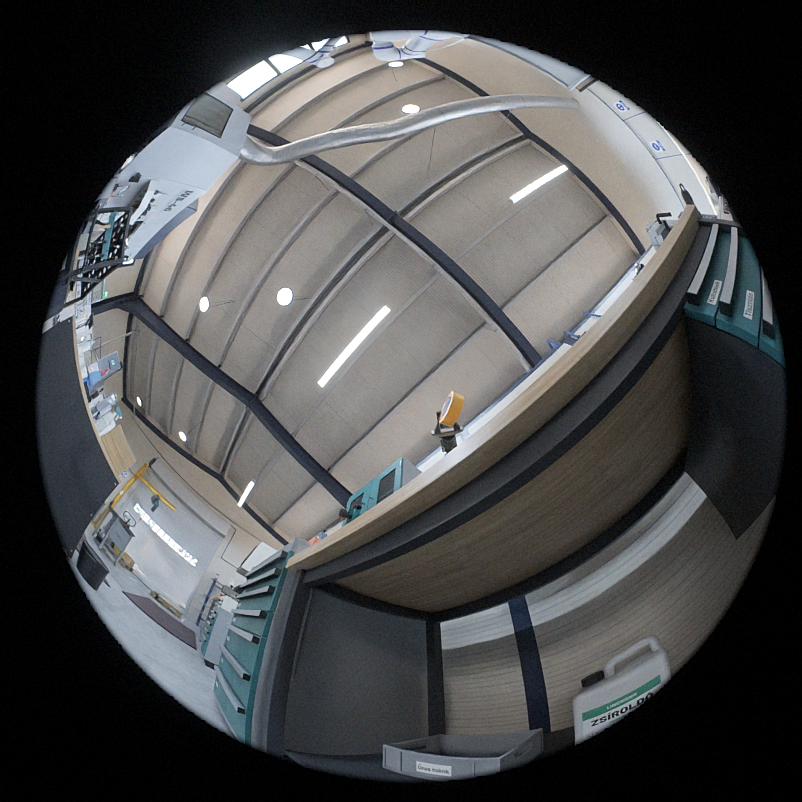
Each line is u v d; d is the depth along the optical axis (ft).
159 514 10.737
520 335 10.836
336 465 16.276
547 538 1.529
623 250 9.045
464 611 2.116
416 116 3.571
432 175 9.577
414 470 5.699
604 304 4.338
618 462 1.187
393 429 15.520
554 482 1.221
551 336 12.218
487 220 10.555
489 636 1.904
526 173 8.683
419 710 1.024
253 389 15.948
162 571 7.533
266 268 10.896
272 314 13.232
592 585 1.535
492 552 1.559
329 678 1.066
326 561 1.644
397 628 2.134
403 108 4.623
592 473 1.211
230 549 15.251
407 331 13.443
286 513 19.276
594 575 1.609
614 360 0.851
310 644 1.328
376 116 6.193
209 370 12.951
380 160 8.604
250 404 14.647
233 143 1.988
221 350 13.024
